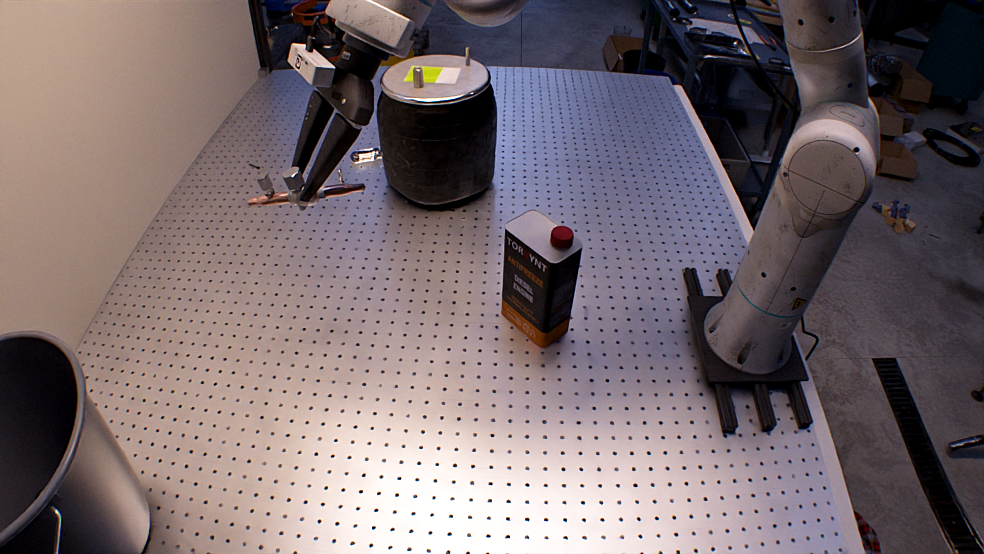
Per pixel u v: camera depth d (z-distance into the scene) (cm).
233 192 119.5
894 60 320.5
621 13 472.2
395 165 109.0
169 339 88.8
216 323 91.9
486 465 74.6
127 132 99.4
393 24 57.1
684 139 136.8
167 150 116.3
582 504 71.4
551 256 77.0
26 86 68.8
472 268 102.3
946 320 209.0
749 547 64.2
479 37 417.0
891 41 378.6
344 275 100.8
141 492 62.8
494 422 79.5
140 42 98.9
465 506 70.1
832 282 227.3
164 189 116.5
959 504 147.5
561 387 83.9
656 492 71.1
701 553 64.3
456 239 108.0
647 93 155.1
